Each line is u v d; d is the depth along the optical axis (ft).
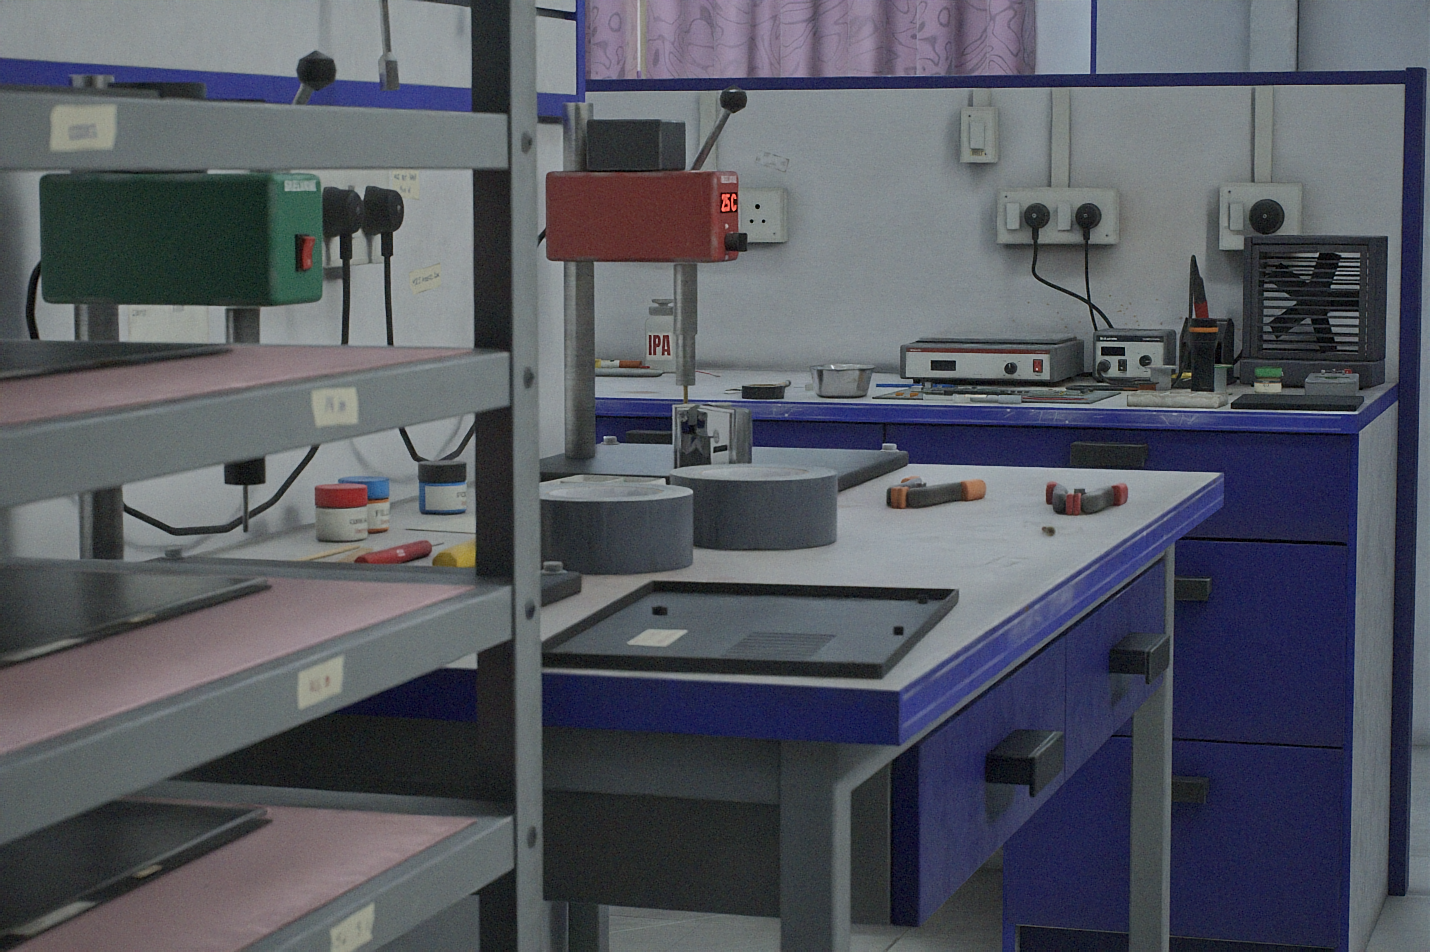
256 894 4.606
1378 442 13.697
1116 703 8.179
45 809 3.685
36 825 3.666
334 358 4.828
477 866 5.038
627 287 15.744
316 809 5.216
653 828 6.222
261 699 4.244
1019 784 6.600
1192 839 13.159
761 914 6.170
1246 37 18.875
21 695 4.048
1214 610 13.034
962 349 14.405
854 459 8.948
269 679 4.266
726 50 28.282
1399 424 14.625
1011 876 13.418
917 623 6.011
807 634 5.866
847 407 13.413
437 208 8.506
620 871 6.253
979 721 6.549
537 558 5.239
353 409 4.504
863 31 27.875
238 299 6.026
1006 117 15.064
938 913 14.524
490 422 5.250
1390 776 14.805
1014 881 13.416
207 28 7.008
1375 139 14.541
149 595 4.917
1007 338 14.529
